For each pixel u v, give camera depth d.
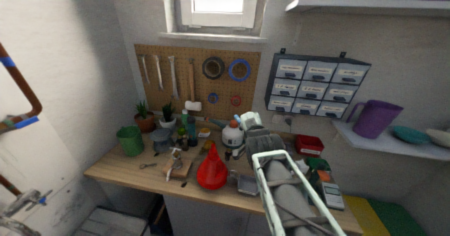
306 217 0.177
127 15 0.789
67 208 0.666
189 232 0.846
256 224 0.662
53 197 0.607
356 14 0.620
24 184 0.513
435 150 0.660
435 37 0.611
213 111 0.969
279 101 0.718
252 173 0.737
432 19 0.586
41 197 0.469
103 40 0.741
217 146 0.896
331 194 0.620
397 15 0.599
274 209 0.185
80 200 0.720
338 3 0.462
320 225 0.174
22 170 0.503
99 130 0.783
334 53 0.704
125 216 0.763
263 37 0.724
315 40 0.692
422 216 0.947
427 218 0.923
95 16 0.689
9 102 0.455
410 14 0.557
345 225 0.553
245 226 0.690
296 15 0.658
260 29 0.806
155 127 1.010
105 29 0.744
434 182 0.912
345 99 0.636
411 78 0.697
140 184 0.660
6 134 0.458
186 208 0.708
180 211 0.735
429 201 0.924
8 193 0.478
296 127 0.940
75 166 0.671
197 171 0.689
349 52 0.691
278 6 0.654
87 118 0.713
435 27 0.596
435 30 0.600
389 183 1.026
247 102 0.892
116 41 0.814
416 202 0.987
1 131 0.391
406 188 1.021
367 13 0.584
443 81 0.680
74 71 0.633
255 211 0.588
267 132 0.385
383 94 0.753
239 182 0.682
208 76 0.780
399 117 0.795
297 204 0.193
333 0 0.461
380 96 0.761
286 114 0.900
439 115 0.754
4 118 0.450
